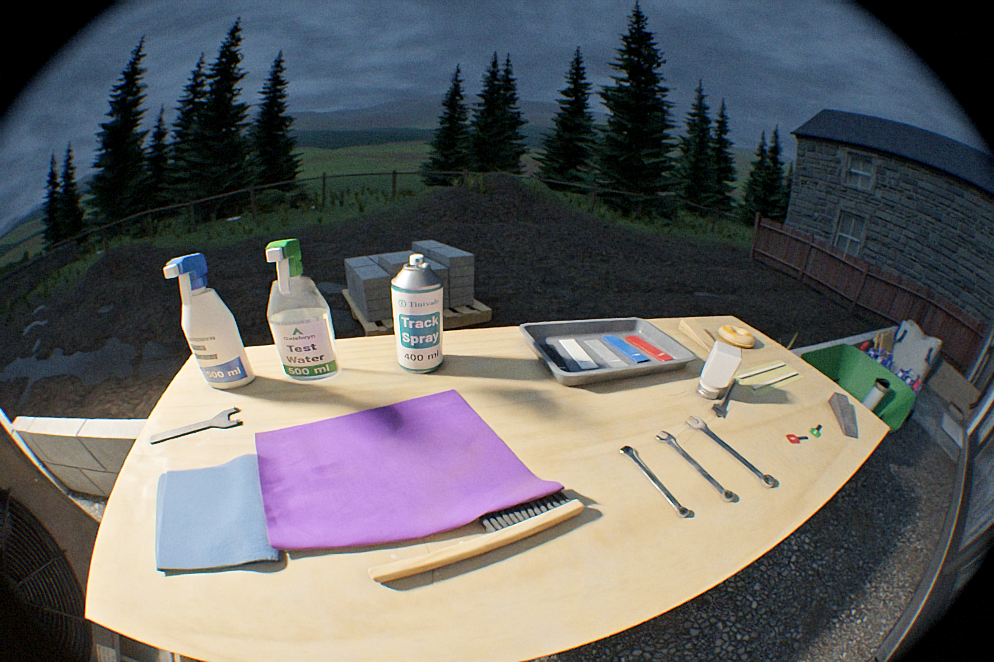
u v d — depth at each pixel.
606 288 4.165
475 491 0.320
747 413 0.440
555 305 3.126
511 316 2.979
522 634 0.179
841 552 0.643
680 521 0.279
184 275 0.315
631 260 5.488
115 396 1.585
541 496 0.294
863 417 0.405
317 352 0.441
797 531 0.819
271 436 0.359
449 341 0.603
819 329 3.817
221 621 0.138
